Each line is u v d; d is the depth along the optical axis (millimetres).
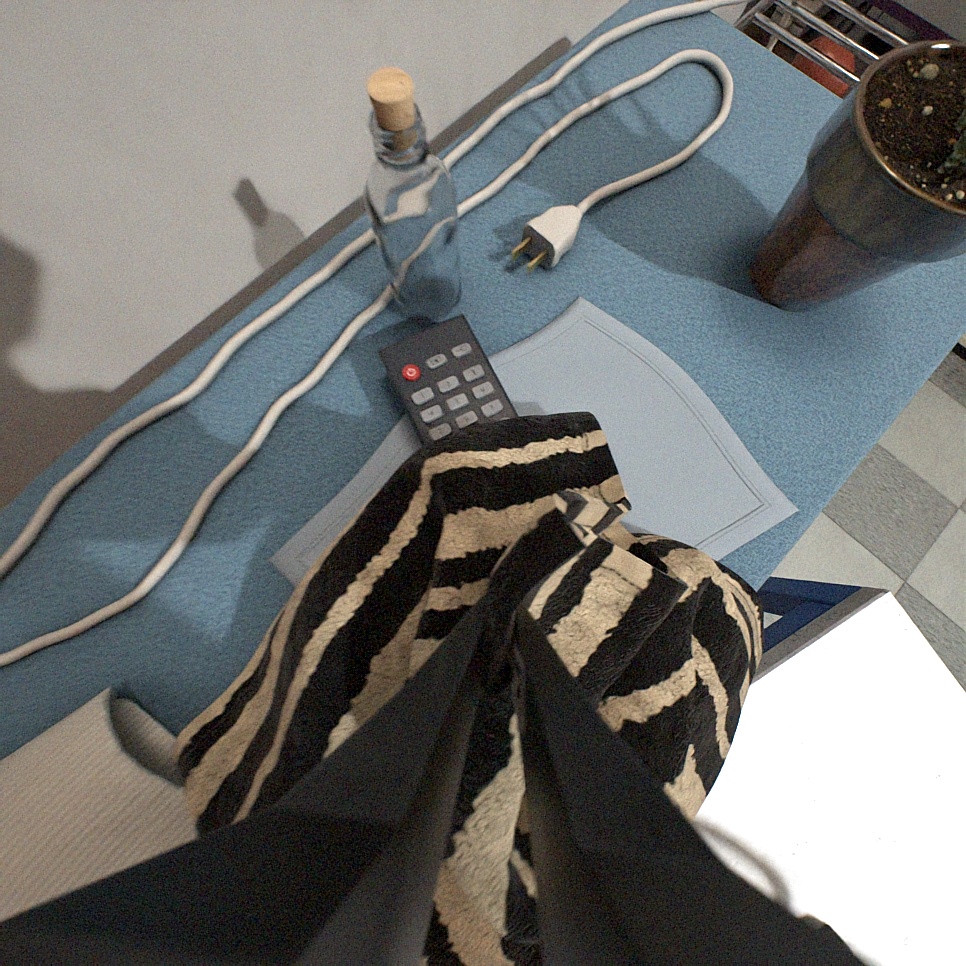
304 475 193
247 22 176
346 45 210
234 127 200
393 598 140
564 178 230
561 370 204
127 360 245
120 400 261
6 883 138
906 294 216
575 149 234
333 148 245
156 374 267
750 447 198
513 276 216
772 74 247
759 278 210
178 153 191
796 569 1017
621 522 188
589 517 112
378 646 139
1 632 177
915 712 212
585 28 330
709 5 253
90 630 177
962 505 1055
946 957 190
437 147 305
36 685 173
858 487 1062
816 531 1037
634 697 125
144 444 195
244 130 204
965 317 214
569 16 308
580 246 221
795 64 452
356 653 135
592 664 124
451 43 253
